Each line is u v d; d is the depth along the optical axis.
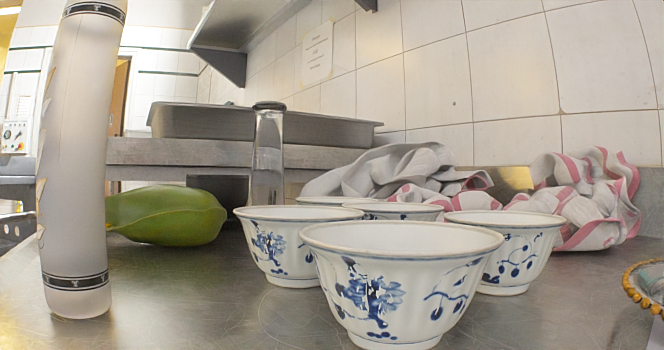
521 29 0.535
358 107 0.992
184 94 3.014
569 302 0.163
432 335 0.124
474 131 0.657
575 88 0.454
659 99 0.308
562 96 0.479
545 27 0.488
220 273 0.251
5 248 0.724
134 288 0.195
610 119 0.399
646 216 0.318
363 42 0.966
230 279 0.237
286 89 1.401
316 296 0.209
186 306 0.178
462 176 0.515
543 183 0.429
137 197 0.309
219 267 0.268
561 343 0.116
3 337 0.090
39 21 2.182
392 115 0.870
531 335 0.131
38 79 2.263
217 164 0.657
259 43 1.694
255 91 1.709
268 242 0.213
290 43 1.380
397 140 0.856
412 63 0.802
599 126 0.420
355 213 0.254
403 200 0.479
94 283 0.140
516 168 0.534
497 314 0.164
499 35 0.582
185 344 0.132
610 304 0.143
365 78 0.962
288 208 0.284
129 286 0.198
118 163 0.561
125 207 0.305
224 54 1.771
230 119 0.672
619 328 0.111
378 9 0.901
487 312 0.169
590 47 0.413
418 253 0.107
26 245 0.230
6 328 0.098
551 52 0.486
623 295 0.150
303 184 1.268
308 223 0.203
